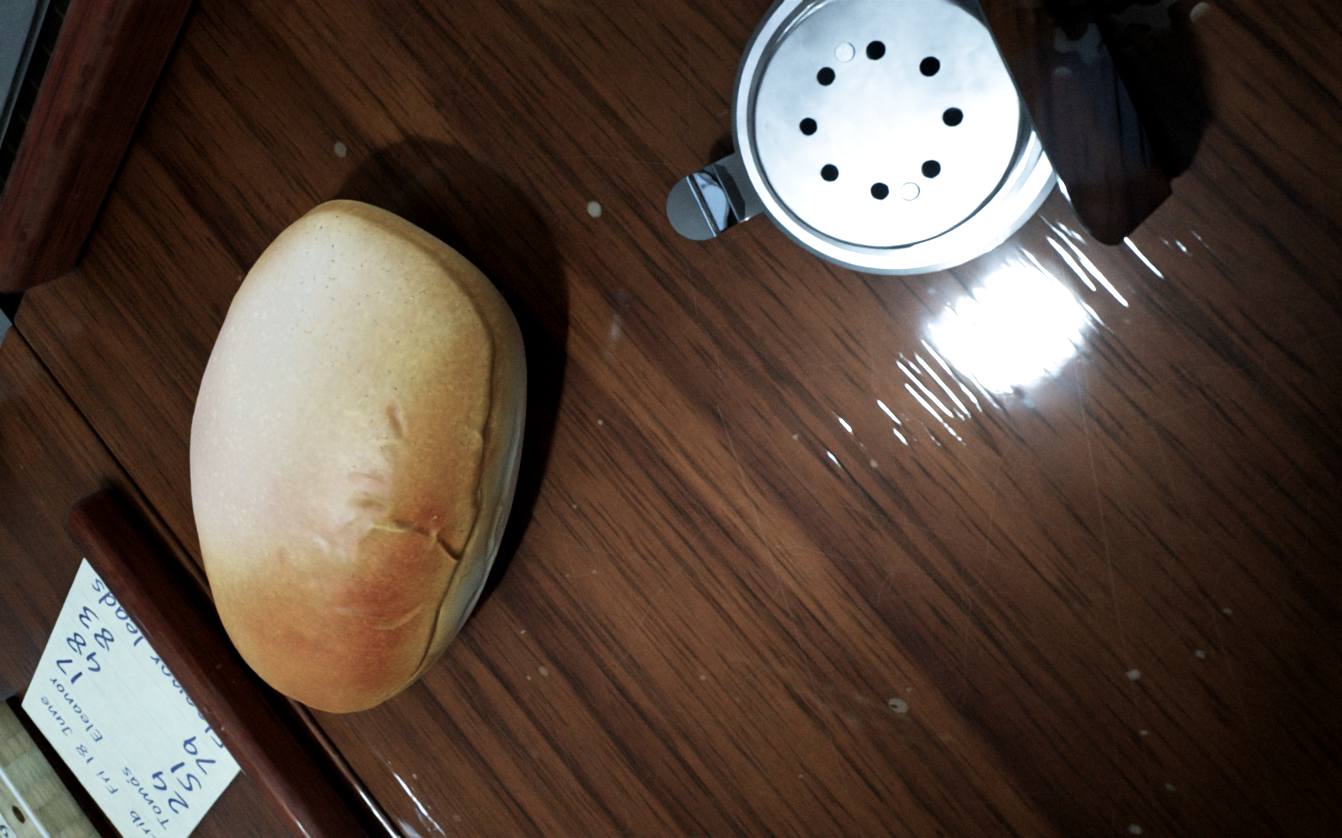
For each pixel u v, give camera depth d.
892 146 0.195
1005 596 0.223
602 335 0.260
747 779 0.279
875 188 0.205
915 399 0.220
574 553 0.288
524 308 0.271
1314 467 0.184
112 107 0.312
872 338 0.221
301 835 0.377
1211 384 0.188
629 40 0.230
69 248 0.361
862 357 0.224
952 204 0.192
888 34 0.189
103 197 0.350
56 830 0.509
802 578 0.250
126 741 0.473
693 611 0.271
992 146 0.185
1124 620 0.210
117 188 0.351
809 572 0.248
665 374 0.253
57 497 0.443
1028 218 0.191
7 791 0.520
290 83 0.291
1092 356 0.198
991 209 0.193
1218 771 0.210
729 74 0.220
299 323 0.254
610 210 0.247
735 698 0.273
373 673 0.288
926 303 0.212
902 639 0.240
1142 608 0.208
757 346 0.237
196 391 0.363
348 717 0.374
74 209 0.343
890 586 0.237
